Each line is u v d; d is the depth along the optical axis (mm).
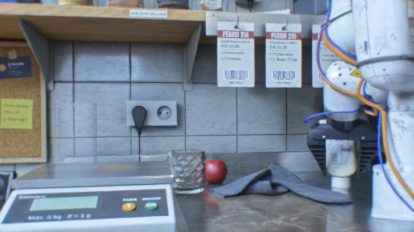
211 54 1095
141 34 945
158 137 1073
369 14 570
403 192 611
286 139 1137
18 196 539
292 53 827
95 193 556
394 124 643
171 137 1079
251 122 1117
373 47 567
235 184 827
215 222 599
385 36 556
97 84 1044
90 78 1041
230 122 1106
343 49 724
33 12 757
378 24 561
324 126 803
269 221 603
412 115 621
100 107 1046
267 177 850
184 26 863
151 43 1066
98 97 1045
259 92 1120
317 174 1077
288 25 825
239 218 622
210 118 1096
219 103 1100
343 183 875
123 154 1058
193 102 1088
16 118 996
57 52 1025
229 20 818
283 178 900
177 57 1079
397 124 638
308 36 848
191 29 893
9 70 991
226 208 688
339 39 715
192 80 1087
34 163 1020
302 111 1142
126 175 596
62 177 581
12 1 782
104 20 803
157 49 1069
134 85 1060
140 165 714
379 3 559
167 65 1074
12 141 996
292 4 1131
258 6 1115
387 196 631
